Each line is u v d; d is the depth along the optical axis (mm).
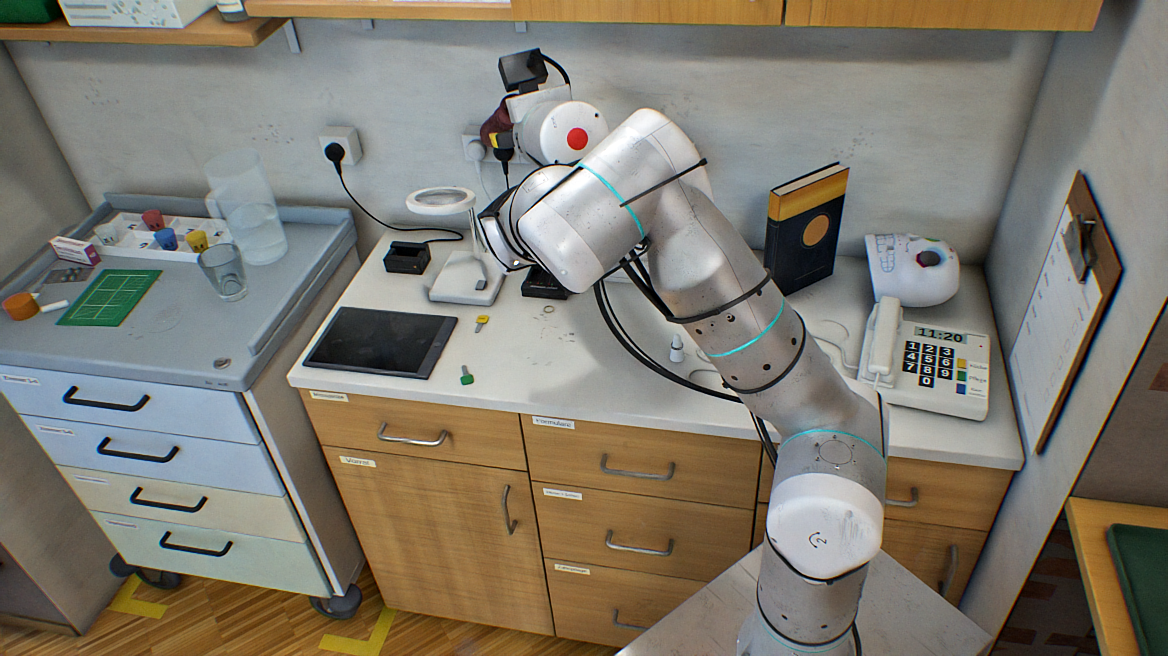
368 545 1884
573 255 795
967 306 1549
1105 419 1007
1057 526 1143
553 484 1591
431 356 1525
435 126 1697
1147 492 1068
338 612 1973
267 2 1338
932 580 1537
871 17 1096
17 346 1606
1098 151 1111
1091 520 1070
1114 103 1073
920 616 1209
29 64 1812
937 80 1425
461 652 2069
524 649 2066
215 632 2155
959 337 1435
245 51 1677
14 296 1674
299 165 1836
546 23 1506
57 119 1897
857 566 937
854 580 962
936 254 1563
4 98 1802
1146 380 957
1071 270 1135
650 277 876
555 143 1131
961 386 1345
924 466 1351
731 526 1559
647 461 1489
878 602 1229
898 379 1370
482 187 1708
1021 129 1449
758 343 859
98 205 2048
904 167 1541
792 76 1474
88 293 1715
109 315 1654
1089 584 1007
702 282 826
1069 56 1261
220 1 1395
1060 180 1248
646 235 845
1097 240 1060
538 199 822
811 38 1424
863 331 1515
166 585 2235
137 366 1542
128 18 1426
